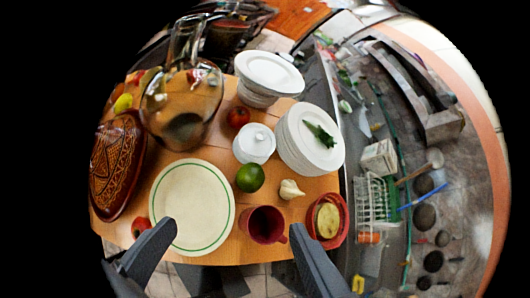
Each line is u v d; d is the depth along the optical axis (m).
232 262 0.267
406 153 0.813
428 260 0.515
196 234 0.202
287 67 0.299
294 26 1.778
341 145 0.452
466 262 0.230
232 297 0.659
